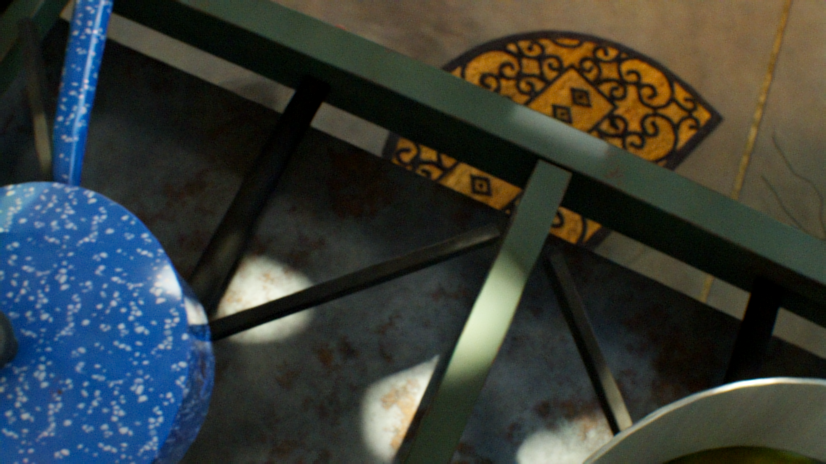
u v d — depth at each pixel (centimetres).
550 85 135.6
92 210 33.7
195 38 62.2
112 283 32.1
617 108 134.4
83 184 58.5
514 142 47.3
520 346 55.1
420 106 48.5
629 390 54.1
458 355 43.1
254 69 62.8
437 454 41.2
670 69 138.6
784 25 143.4
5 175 58.7
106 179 58.7
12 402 30.0
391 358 54.6
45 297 31.5
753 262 46.4
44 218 33.2
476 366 42.9
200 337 37.0
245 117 60.8
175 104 61.0
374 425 53.0
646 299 56.4
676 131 133.0
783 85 138.3
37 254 32.3
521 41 138.8
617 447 31.5
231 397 53.4
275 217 58.0
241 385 53.7
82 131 35.3
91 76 35.6
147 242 33.5
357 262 56.9
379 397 53.6
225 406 53.1
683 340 55.4
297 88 57.9
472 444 52.7
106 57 62.4
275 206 58.3
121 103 61.0
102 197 34.2
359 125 133.0
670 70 138.5
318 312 55.6
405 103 49.1
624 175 46.7
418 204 58.6
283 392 53.6
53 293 31.6
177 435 34.4
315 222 57.9
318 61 49.1
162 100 61.1
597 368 40.9
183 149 59.7
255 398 53.4
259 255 56.9
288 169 59.3
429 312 55.8
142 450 30.4
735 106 136.4
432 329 55.4
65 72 35.1
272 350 54.6
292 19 50.0
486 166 59.5
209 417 52.8
